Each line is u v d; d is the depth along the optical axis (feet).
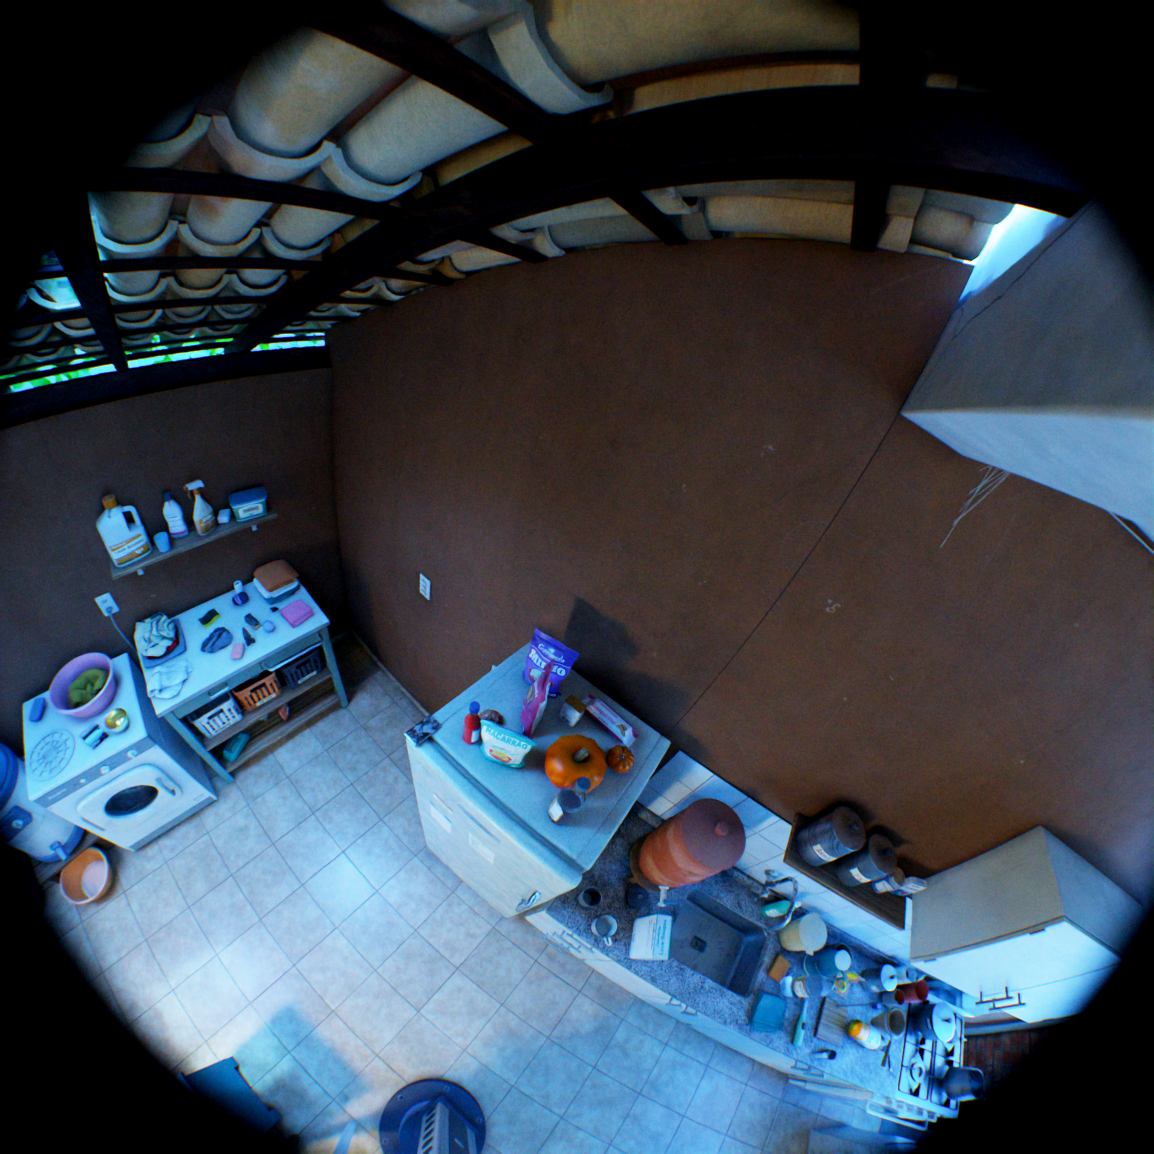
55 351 1.807
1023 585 1.790
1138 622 1.296
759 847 4.134
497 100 0.777
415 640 6.808
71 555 2.774
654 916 3.549
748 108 0.695
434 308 3.537
